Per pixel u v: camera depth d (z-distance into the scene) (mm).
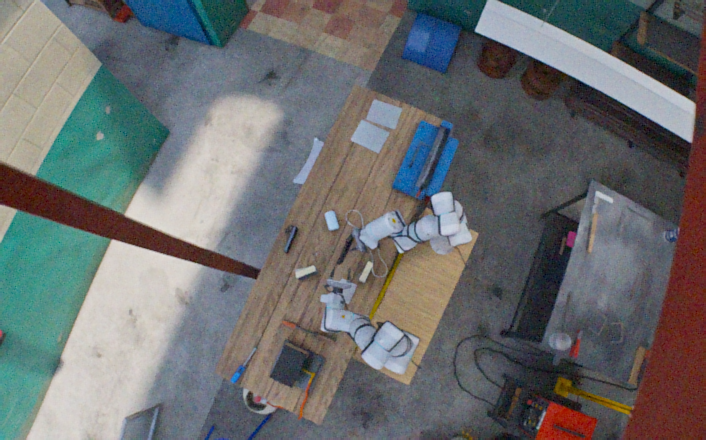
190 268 3125
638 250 2339
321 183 2383
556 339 2131
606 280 2295
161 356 2967
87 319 3012
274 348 2175
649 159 3398
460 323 3061
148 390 2904
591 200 2406
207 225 3203
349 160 2416
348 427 2881
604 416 2892
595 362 2186
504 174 3330
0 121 1718
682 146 3053
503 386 2870
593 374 2971
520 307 3091
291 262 2280
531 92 3471
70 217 843
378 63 3546
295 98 3458
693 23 2325
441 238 2175
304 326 2204
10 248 2080
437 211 1654
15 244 2111
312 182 2383
